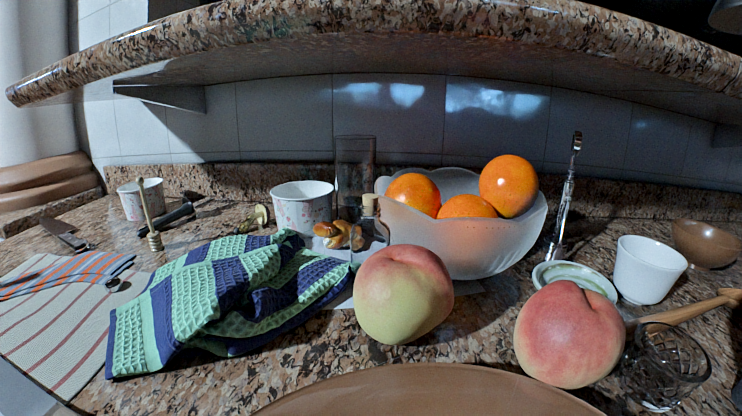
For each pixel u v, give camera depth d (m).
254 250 0.295
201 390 0.158
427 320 0.192
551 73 0.302
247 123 0.514
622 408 0.129
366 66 0.384
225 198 0.548
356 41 0.226
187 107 0.454
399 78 0.460
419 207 0.317
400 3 0.171
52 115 0.477
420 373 0.166
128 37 0.191
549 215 0.486
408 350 0.210
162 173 0.547
